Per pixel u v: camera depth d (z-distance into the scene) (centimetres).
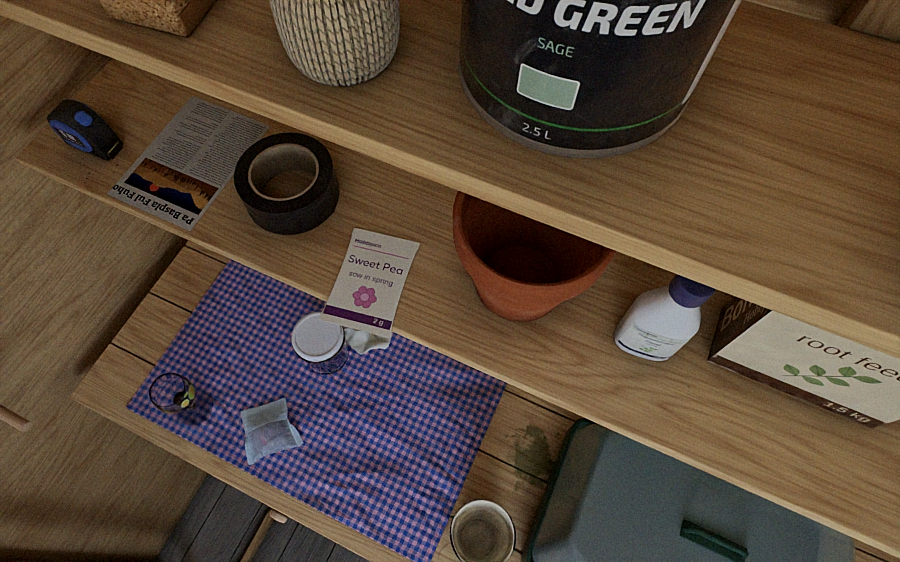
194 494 173.6
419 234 69.5
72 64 83.0
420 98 37.0
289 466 95.9
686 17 26.3
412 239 69.2
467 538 90.1
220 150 75.6
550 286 50.5
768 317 50.8
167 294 110.5
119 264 107.2
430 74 37.9
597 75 29.0
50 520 117.0
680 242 32.0
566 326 63.9
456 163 34.6
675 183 33.7
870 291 30.5
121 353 105.3
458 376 102.4
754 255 31.5
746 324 54.5
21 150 80.9
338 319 64.5
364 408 100.0
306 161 71.8
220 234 69.8
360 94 37.2
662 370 61.5
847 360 50.8
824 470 56.7
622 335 60.3
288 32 34.0
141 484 143.8
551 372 61.6
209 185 73.1
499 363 62.1
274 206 65.8
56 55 80.3
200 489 175.1
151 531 157.8
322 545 167.7
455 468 95.4
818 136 35.1
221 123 77.6
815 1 42.2
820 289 30.6
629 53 27.7
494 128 35.7
